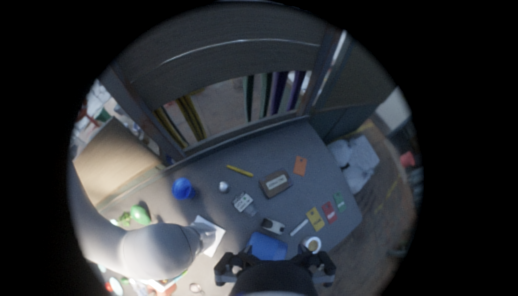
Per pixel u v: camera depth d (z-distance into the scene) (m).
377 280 0.809
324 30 0.190
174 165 0.483
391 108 1.098
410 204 1.113
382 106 1.267
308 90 0.499
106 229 0.097
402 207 1.127
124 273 0.096
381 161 1.414
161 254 0.126
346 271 0.971
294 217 0.451
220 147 0.520
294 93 0.602
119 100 0.186
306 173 0.504
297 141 0.552
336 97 0.558
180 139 0.605
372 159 1.268
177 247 0.169
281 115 0.678
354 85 0.468
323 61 0.313
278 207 0.465
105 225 0.098
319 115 0.733
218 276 0.113
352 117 0.973
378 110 1.407
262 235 0.379
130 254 0.108
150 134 0.356
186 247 0.199
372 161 1.258
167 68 0.226
